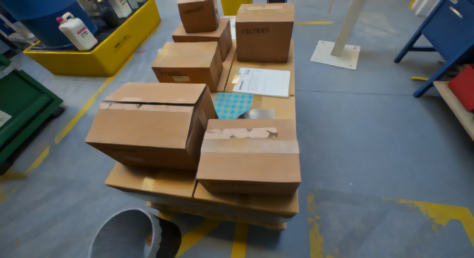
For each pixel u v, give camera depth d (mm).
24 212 1139
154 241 677
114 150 580
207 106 676
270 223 863
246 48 984
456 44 1147
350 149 1210
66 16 1527
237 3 1970
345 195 1042
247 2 1947
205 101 647
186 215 1050
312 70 1725
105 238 735
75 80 1951
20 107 1387
